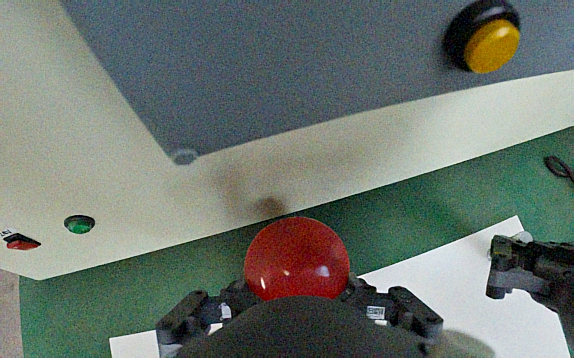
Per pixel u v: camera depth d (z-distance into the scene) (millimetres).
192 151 82
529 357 220
